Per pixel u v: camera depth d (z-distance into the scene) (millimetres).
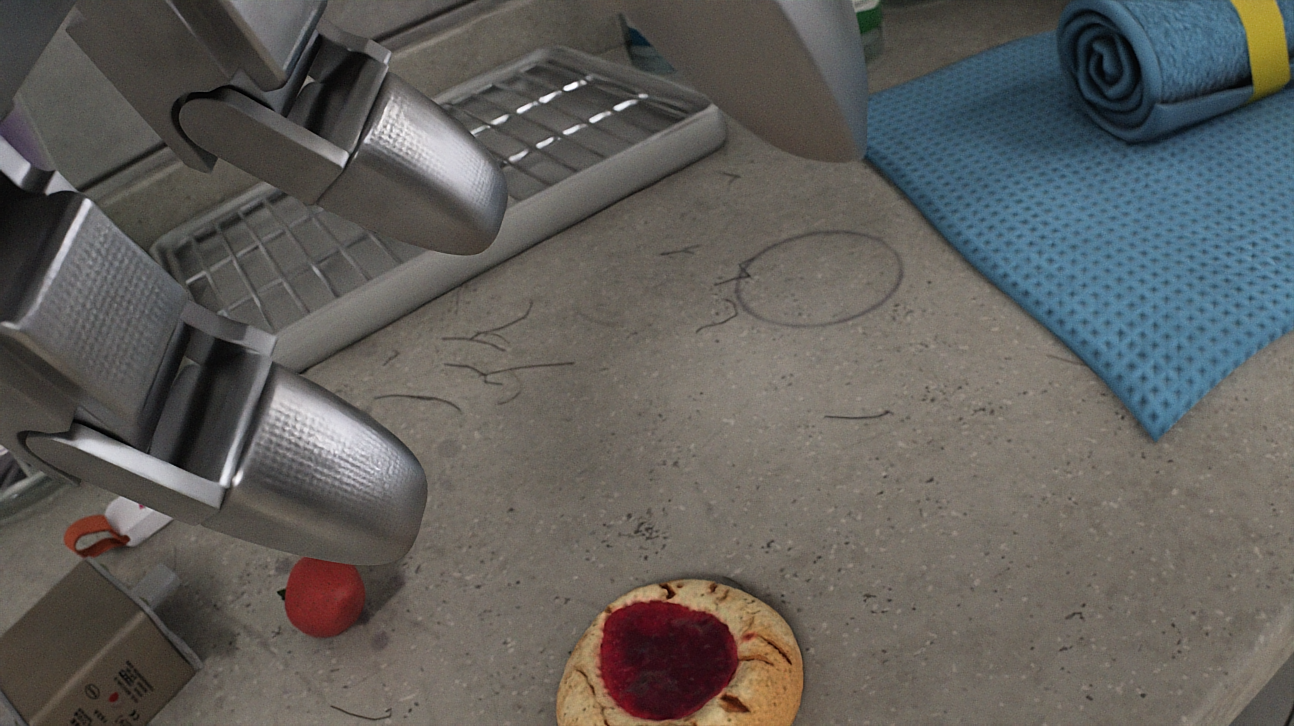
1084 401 270
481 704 241
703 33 83
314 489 133
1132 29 333
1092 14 354
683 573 260
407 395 355
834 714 215
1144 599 215
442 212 165
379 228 167
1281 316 269
